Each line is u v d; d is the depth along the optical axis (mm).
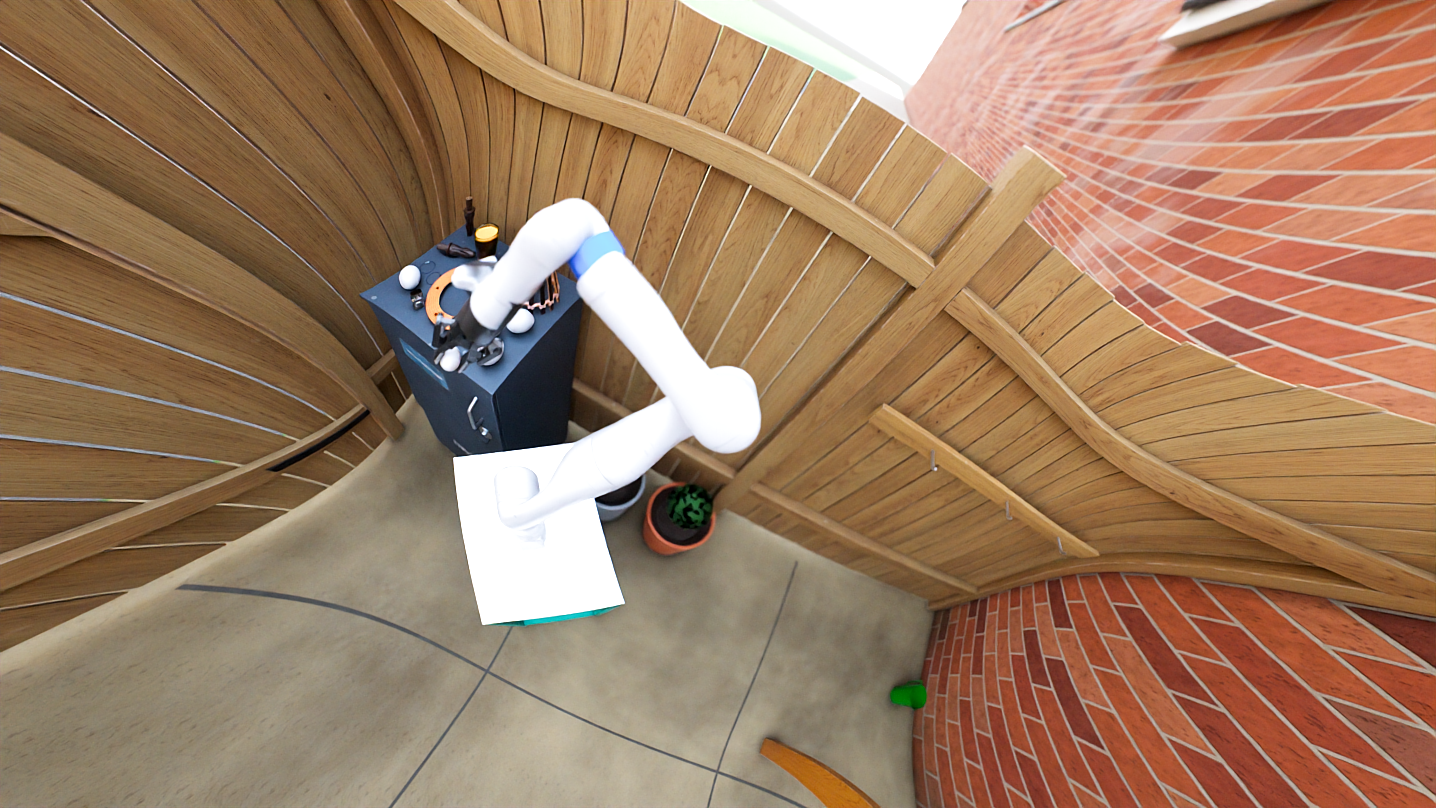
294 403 1018
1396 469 787
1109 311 691
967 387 1016
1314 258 1411
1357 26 1890
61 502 891
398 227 1077
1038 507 1229
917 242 803
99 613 1082
